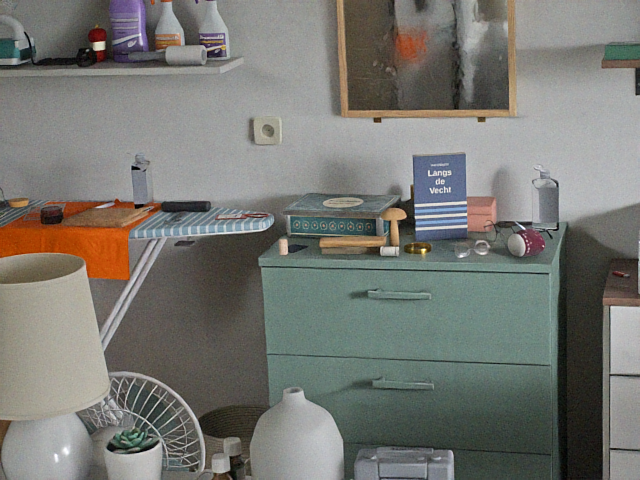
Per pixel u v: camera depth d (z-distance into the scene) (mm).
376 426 3652
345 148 3934
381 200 3815
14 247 3794
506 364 3519
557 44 3711
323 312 3608
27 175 4210
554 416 3590
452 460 1737
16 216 3936
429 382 3565
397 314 3557
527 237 3465
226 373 4211
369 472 1729
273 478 1723
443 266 3487
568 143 3771
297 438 1712
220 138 4022
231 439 1821
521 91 3767
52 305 1740
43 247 3773
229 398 4230
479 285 3482
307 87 3916
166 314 4211
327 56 3879
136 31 3904
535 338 3480
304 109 3935
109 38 4029
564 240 3774
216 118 4009
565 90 3736
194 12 3944
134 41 3908
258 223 3736
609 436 3595
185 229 3721
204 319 4183
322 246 3599
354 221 3717
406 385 3558
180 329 4212
